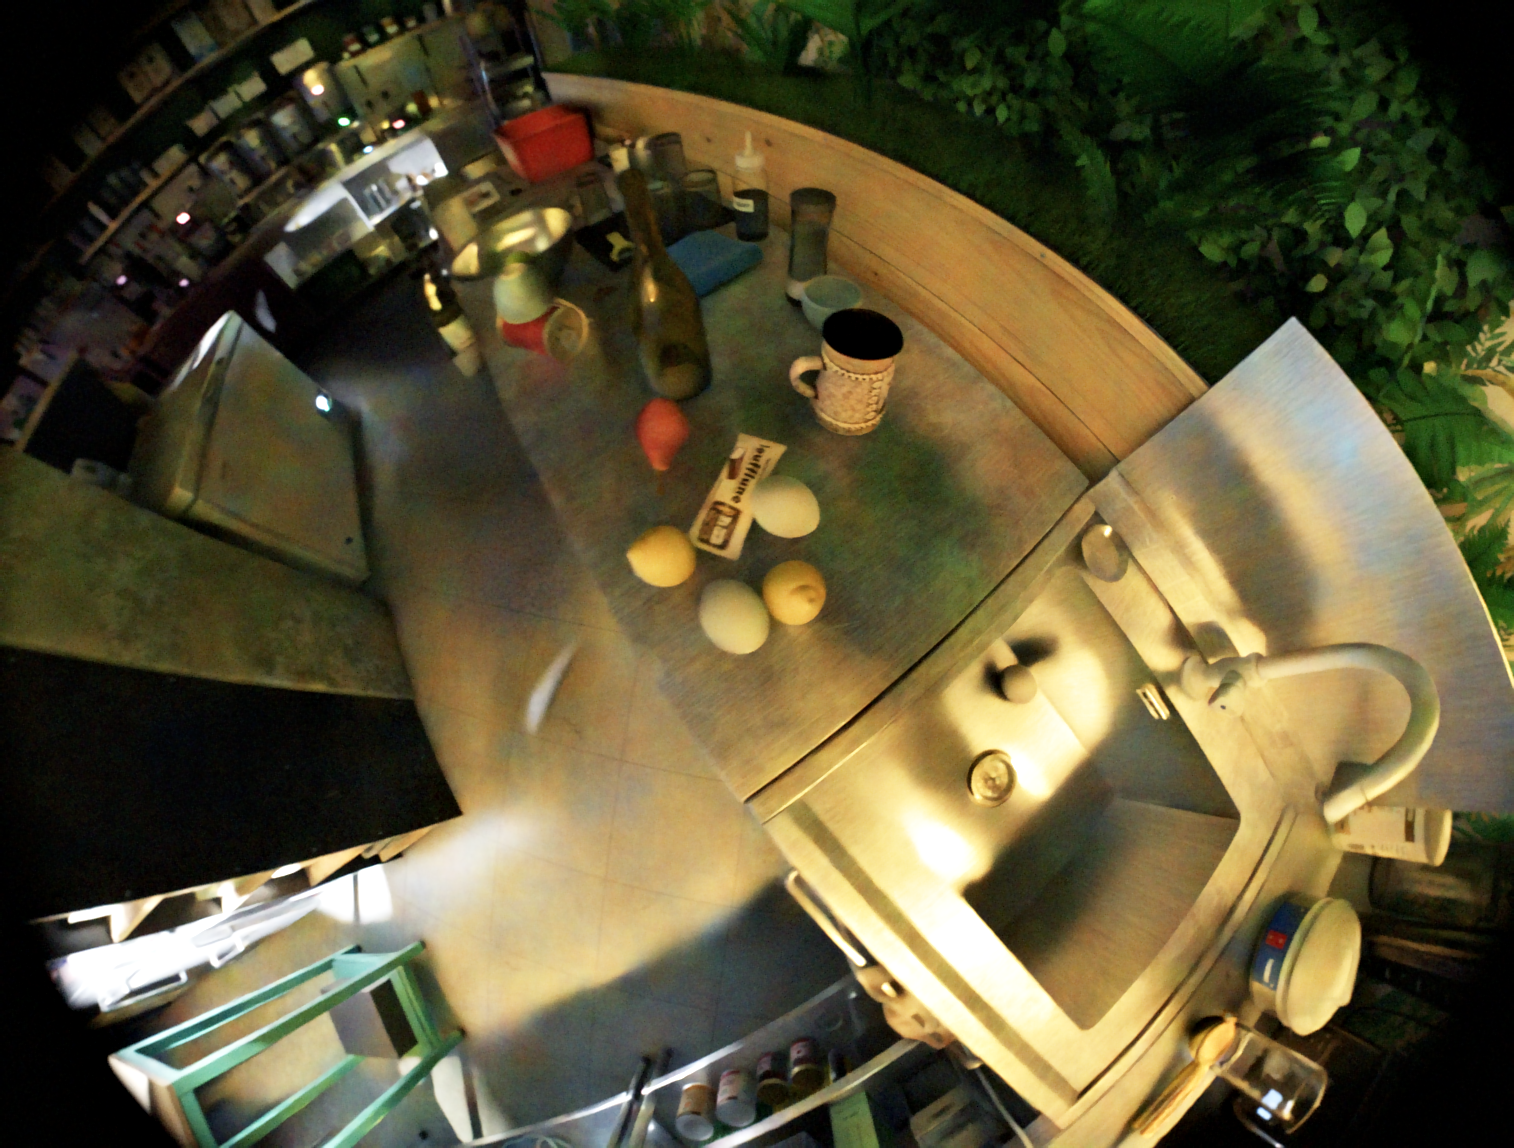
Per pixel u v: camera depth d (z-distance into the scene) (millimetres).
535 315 477
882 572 451
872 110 464
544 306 478
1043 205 355
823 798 379
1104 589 453
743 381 540
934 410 528
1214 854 337
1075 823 586
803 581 376
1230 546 343
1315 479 223
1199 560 392
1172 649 424
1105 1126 186
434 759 1078
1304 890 268
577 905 964
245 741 487
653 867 1022
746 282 620
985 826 596
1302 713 305
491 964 857
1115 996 278
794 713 400
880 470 494
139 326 908
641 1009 846
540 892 970
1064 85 339
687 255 623
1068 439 513
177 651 398
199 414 612
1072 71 310
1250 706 365
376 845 784
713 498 458
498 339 588
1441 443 124
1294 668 257
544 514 1405
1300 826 307
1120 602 447
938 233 468
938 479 491
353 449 1542
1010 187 378
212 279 1054
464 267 557
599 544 459
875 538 464
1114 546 472
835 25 355
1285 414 227
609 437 510
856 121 436
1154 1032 235
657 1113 687
